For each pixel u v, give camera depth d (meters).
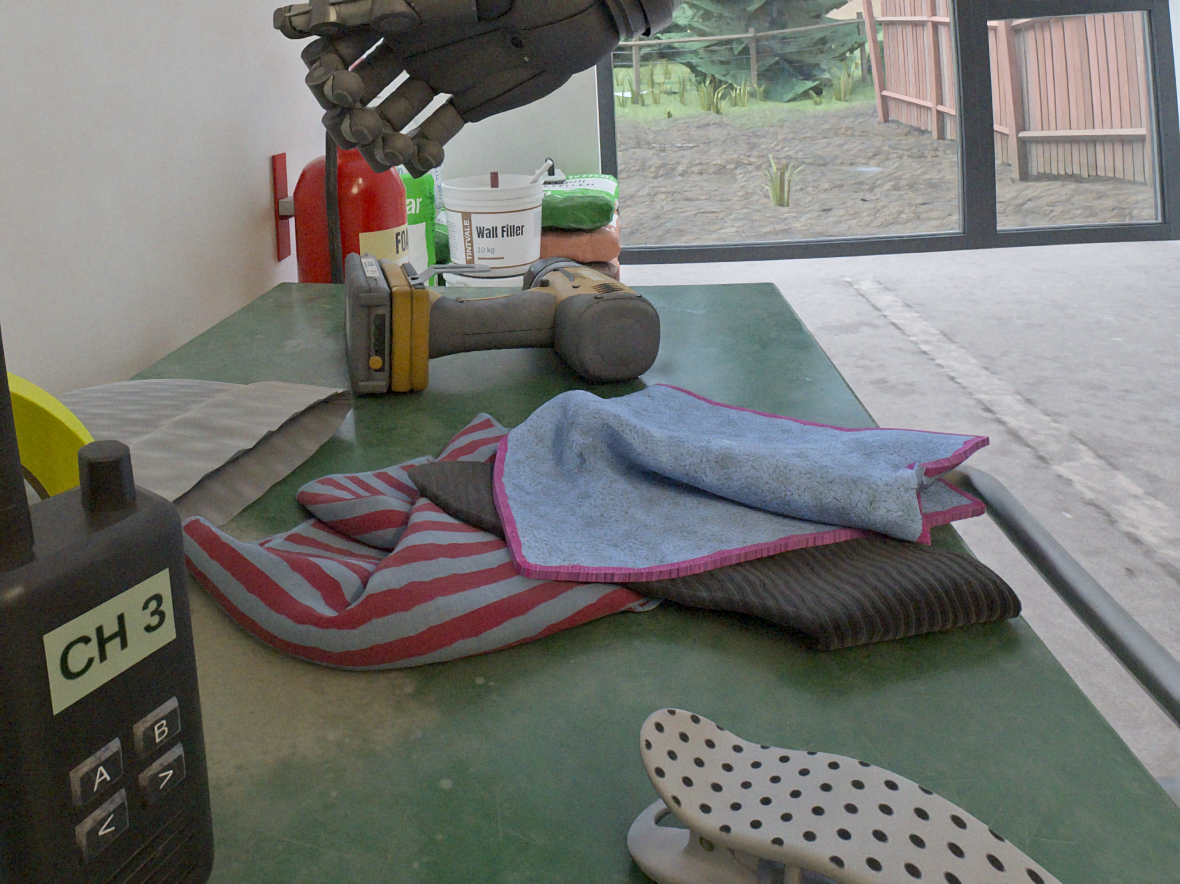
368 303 0.537
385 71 0.399
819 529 0.312
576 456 0.386
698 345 0.592
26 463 0.256
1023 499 1.194
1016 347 1.837
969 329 2.011
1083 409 1.469
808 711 0.225
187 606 0.187
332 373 0.594
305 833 0.196
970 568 0.262
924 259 2.774
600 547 0.312
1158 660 0.237
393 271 0.601
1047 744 0.204
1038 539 0.303
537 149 3.075
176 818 0.173
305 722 0.240
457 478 0.377
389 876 0.182
